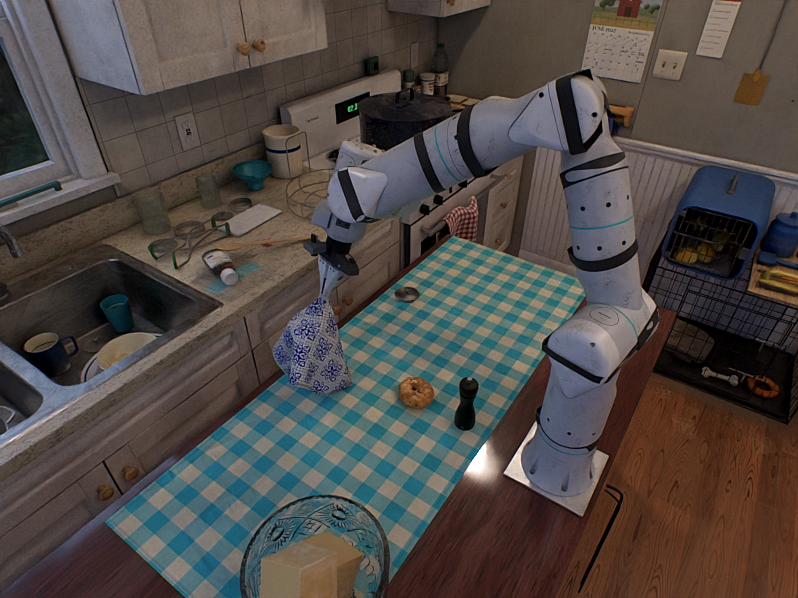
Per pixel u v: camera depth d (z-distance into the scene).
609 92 2.459
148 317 1.594
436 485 1.105
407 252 2.048
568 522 1.045
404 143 0.882
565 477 1.067
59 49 1.345
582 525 1.040
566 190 0.858
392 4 2.349
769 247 2.258
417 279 1.711
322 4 1.653
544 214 2.969
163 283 1.437
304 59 2.067
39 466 1.077
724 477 2.029
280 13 1.532
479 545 1.004
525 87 2.667
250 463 1.140
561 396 0.955
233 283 1.432
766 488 1.993
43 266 1.493
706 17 2.114
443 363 1.399
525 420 1.250
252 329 1.473
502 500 1.081
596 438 1.008
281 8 1.529
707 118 2.291
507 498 1.085
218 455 1.155
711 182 2.143
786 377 2.455
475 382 1.159
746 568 1.749
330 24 2.118
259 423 1.228
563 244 2.999
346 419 1.242
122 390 1.139
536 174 2.872
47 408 1.076
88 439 1.148
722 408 2.309
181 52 1.326
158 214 1.750
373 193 0.897
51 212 1.483
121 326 1.538
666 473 2.039
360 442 1.190
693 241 2.329
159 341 1.245
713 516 1.897
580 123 0.724
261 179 1.864
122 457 1.242
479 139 0.798
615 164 0.806
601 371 0.848
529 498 1.085
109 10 1.187
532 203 2.976
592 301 0.934
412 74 2.562
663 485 1.996
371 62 2.344
